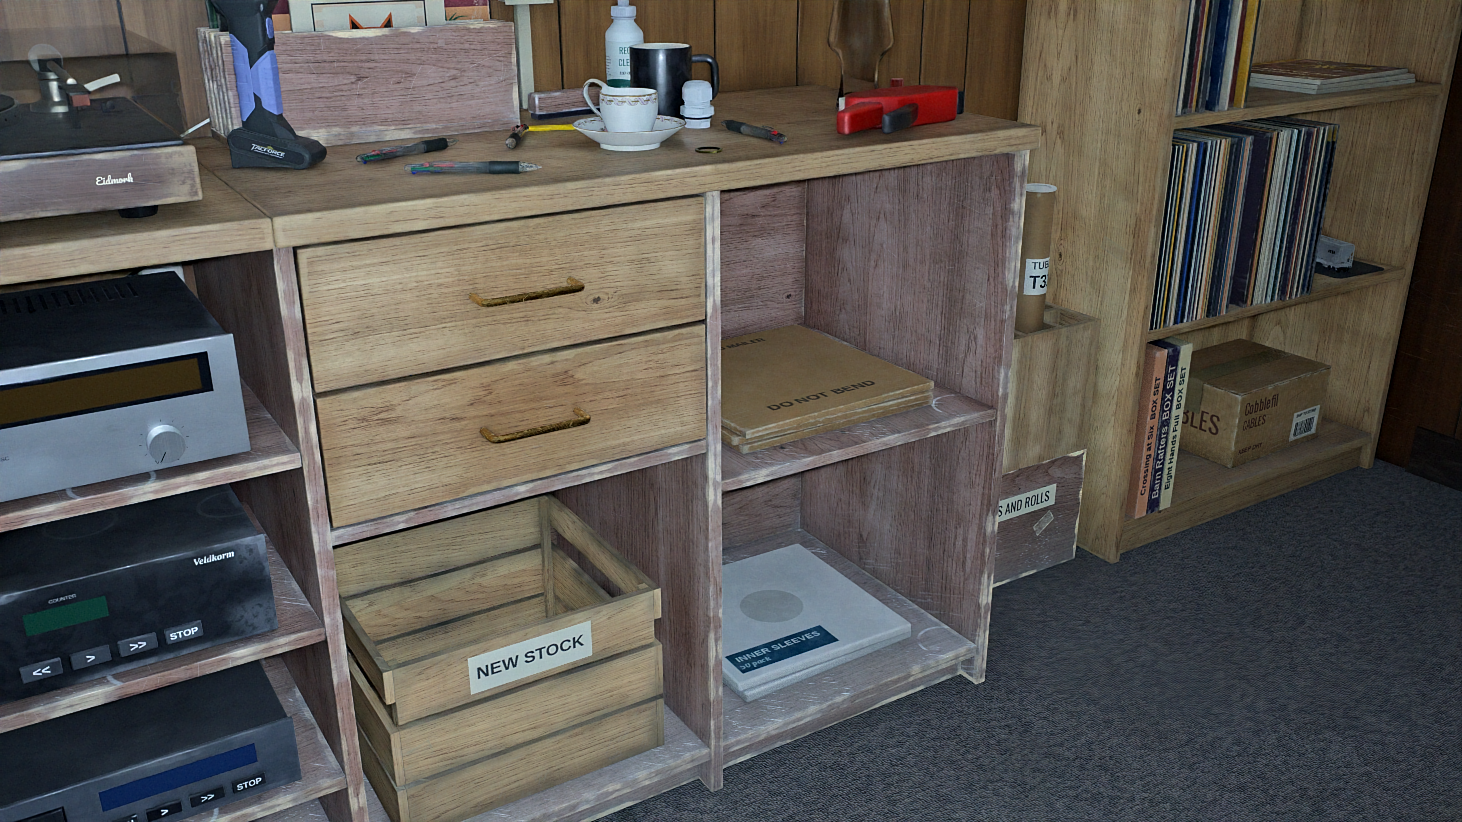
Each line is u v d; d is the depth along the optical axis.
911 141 1.517
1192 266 2.157
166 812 1.293
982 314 1.758
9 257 1.041
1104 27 2.066
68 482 1.145
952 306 1.808
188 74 1.526
